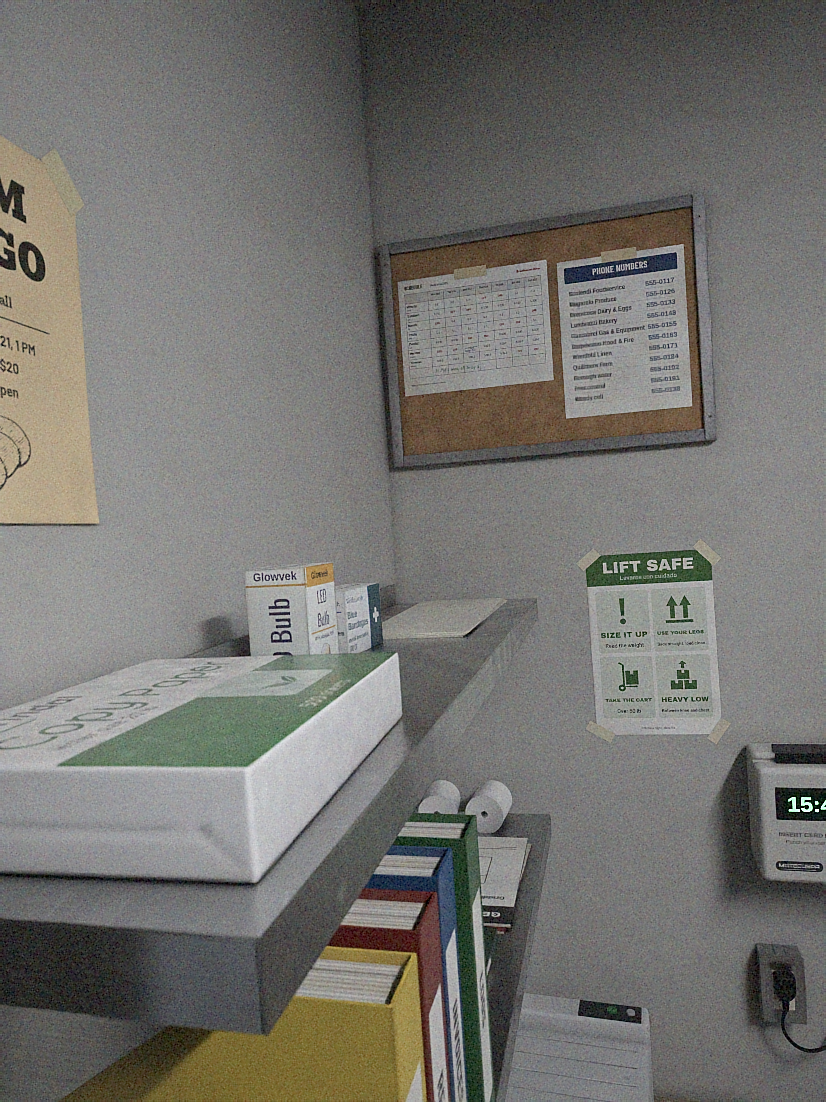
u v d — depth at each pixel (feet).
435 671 2.542
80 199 2.076
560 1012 4.481
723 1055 4.555
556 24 4.503
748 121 4.274
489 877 3.808
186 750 1.176
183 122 2.636
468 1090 2.053
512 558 4.723
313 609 2.321
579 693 4.662
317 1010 1.375
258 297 3.143
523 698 4.749
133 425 2.256
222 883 1.095
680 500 4.462
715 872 4.515
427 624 3.579
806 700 4.347
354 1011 1.357
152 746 1.211
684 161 4.366
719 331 4.365
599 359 4.493
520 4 4.549
